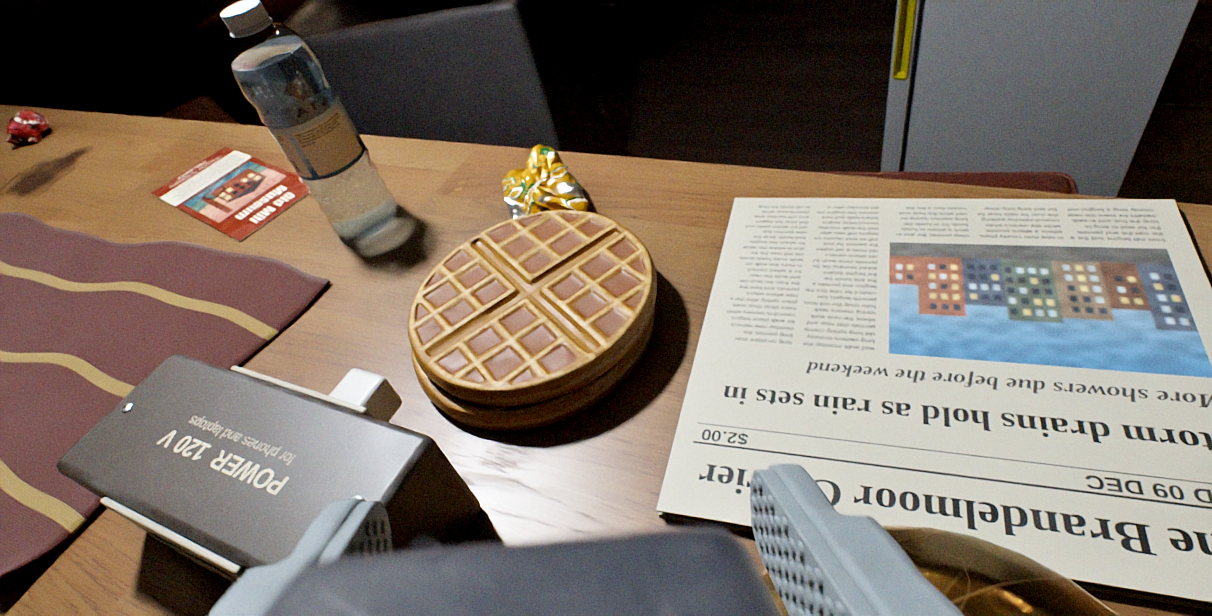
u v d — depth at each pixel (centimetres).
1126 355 36.2
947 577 12.6
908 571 9.7
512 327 43.5
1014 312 39.6
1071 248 42.1
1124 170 125.8
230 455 35.0
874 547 10.3
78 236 71.9
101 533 43.3
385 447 33.3
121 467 36.1
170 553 41.1
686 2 281.4
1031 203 45.5
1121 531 30.2
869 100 223.6
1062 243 42.5
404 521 32.4
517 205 55.4
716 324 43.8
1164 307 37.8
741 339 42.5
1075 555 29.9
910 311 41.2
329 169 55.2
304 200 68.1
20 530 44.4
